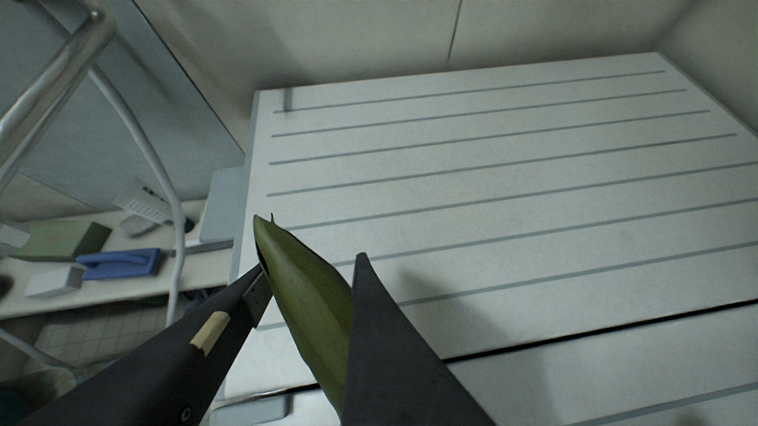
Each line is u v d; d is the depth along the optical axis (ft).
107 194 1.769
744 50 1.116
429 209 0.900
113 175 1.627
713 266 0.803
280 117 1.129
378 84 1.242
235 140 1.558
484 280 0.781
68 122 1.275
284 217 0.886
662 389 0.647
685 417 0.620
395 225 0.872
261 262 0.302
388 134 1.080
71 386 1.513
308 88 1.227
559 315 0.733
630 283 0.777
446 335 0.707
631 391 0.645
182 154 1.569
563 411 0.626
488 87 1.233
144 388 0.165
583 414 0.623
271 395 0.678
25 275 1.660
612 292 0.764
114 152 1.476
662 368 0.669
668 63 1.333
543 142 1.059
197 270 1.678
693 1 1.246
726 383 0.653
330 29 1.103
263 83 1.263
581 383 0.654
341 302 0.294
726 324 0.721
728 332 0.711
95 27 0.740
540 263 0.808
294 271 0.282
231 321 0.241
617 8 1.219
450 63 1.330
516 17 1.182
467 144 1.053
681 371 0.666
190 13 0.977
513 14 1.168
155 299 2.403
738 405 0.631
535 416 0.621
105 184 1.684
